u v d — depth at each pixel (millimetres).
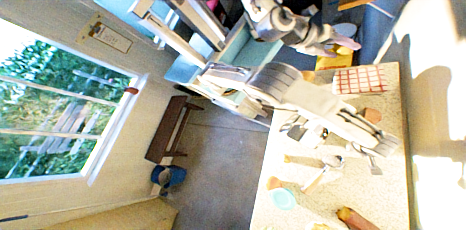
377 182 469
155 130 1971
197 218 1635
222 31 638
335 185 517
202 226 1571
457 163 309
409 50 541
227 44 627
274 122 723
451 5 366
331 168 541
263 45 622
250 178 1517
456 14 348
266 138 1600
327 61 1091
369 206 458
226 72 377
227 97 608
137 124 1774
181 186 1922
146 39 1767
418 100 459
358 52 1424
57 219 1288
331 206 501
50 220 1252
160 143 1795
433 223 355
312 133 477
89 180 1408
